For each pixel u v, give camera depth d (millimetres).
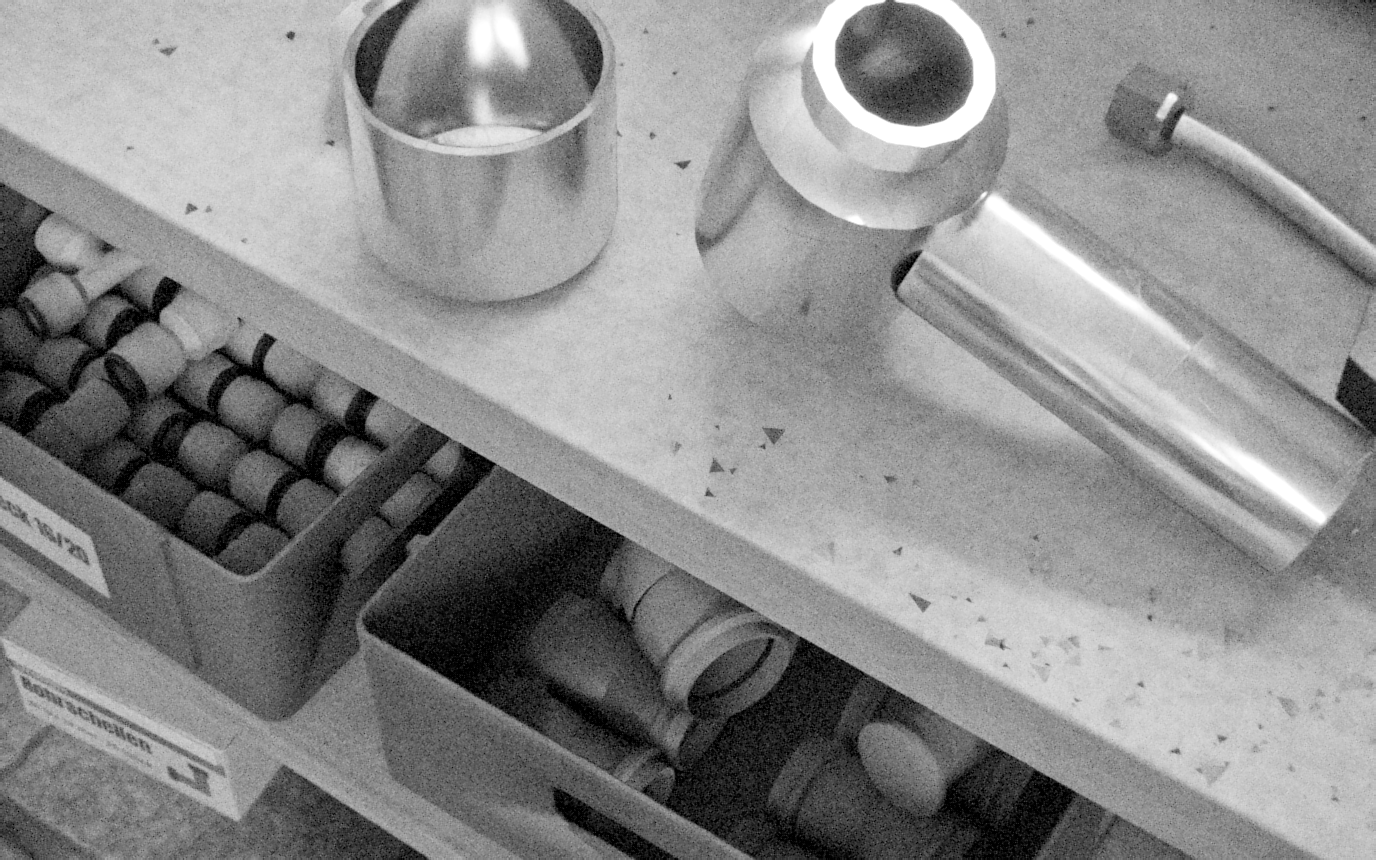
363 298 646
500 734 1038
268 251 657
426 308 644
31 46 709
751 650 1119
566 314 643
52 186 693
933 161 552
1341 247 650
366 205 635
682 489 606
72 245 1290
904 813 1077
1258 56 708
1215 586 588
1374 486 607
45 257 1301
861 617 588
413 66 652
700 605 1082
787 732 1159
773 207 567
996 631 579
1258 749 558
